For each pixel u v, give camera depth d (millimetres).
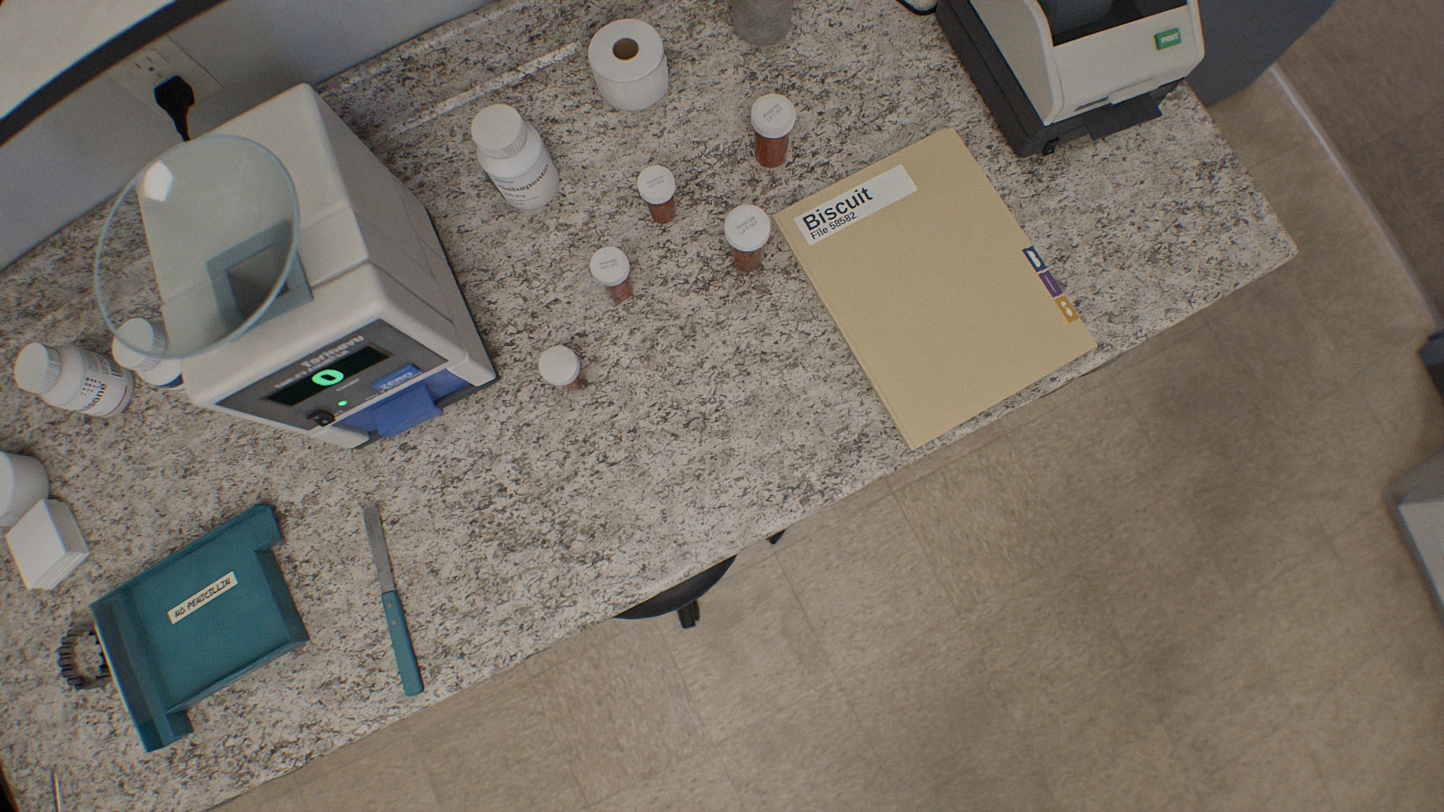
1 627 702
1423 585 1587
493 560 722
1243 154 1818
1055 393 1688
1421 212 1790
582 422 750
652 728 1541
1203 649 1567
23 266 685
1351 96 1862
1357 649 1560
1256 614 1581
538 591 716
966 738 1534
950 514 1632
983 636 1578
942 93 827
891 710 1548
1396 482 1638
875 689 1557
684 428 749
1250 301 1734
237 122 536
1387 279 1748
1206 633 1574
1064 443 1664
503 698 1553
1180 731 1531
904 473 1651
